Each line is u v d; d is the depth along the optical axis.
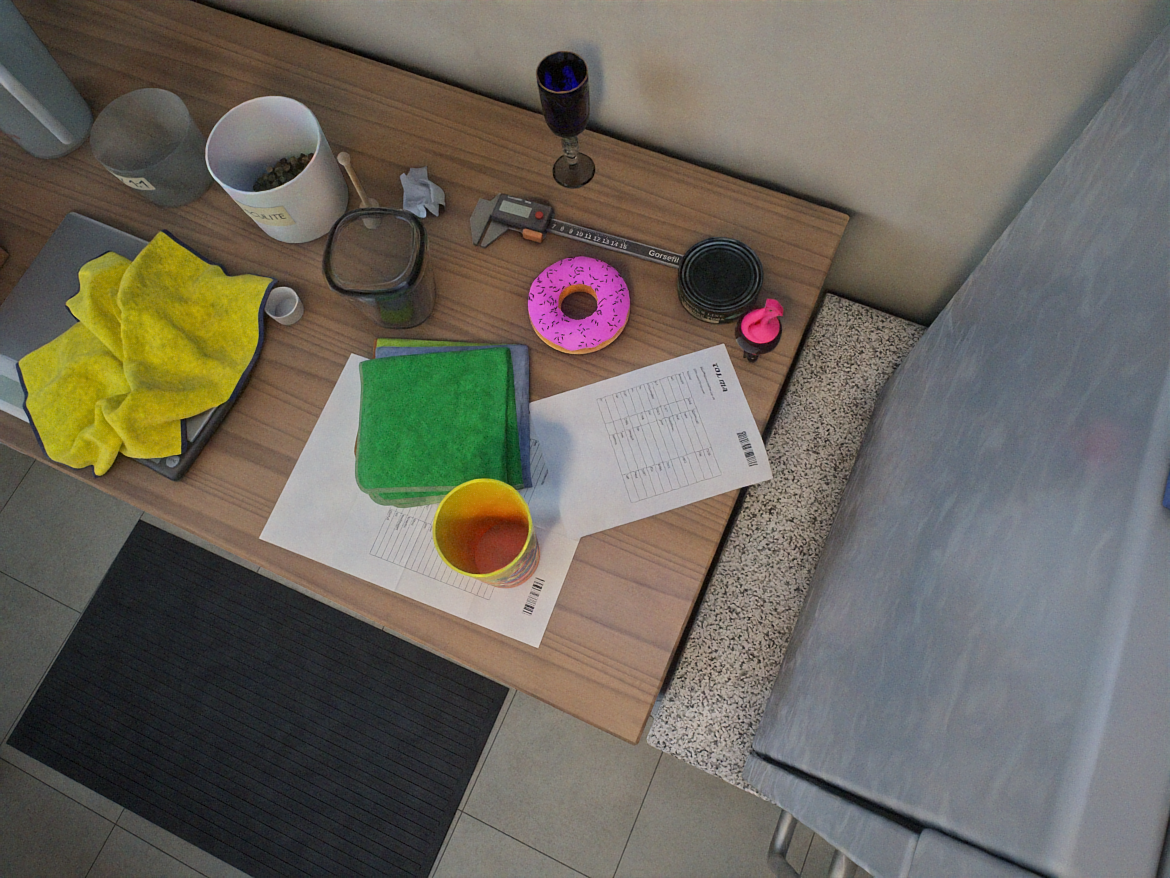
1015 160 0.713
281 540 0.770
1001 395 0.450
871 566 0.601
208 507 0.787
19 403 0.815
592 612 0.729
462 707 1.551
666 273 0.833
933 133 0.724
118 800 1.541
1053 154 0.690
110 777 1.555
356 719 1.556
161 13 0.997
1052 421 0.358
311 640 1.610
